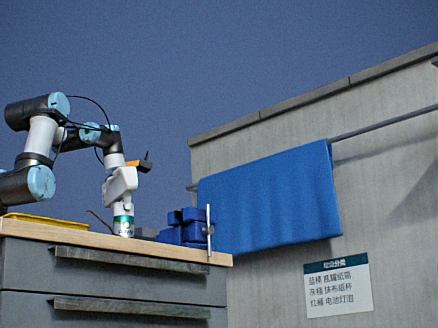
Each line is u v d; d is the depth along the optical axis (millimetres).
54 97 1794
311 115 3453
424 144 2982
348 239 3158
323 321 3166
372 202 3107
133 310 1551
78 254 1479
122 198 2061
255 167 3478
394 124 3106
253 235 3407
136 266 1633
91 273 1533
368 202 3122
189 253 1759
